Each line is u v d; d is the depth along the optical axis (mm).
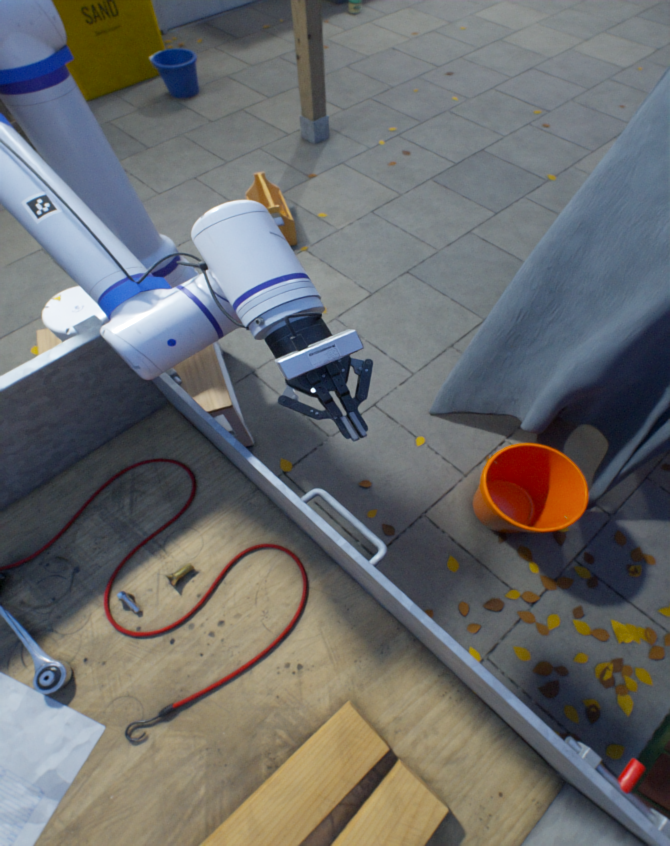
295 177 2285
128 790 711
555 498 1312
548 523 1260
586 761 522
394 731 747
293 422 1586
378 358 1721
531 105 2628
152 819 693
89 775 721
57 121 754
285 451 1532
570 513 1193
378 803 673
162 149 2419
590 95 2684
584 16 3234
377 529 1398
